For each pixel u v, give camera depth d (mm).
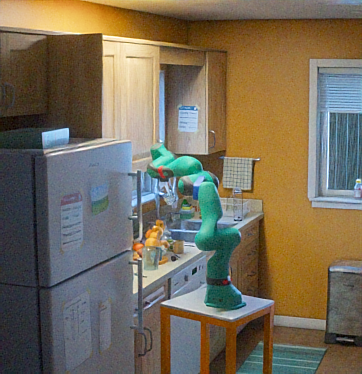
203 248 3860
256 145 6019
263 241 6105
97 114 3440
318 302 6009
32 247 2779
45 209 2738
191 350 4694
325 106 5803
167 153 4385
